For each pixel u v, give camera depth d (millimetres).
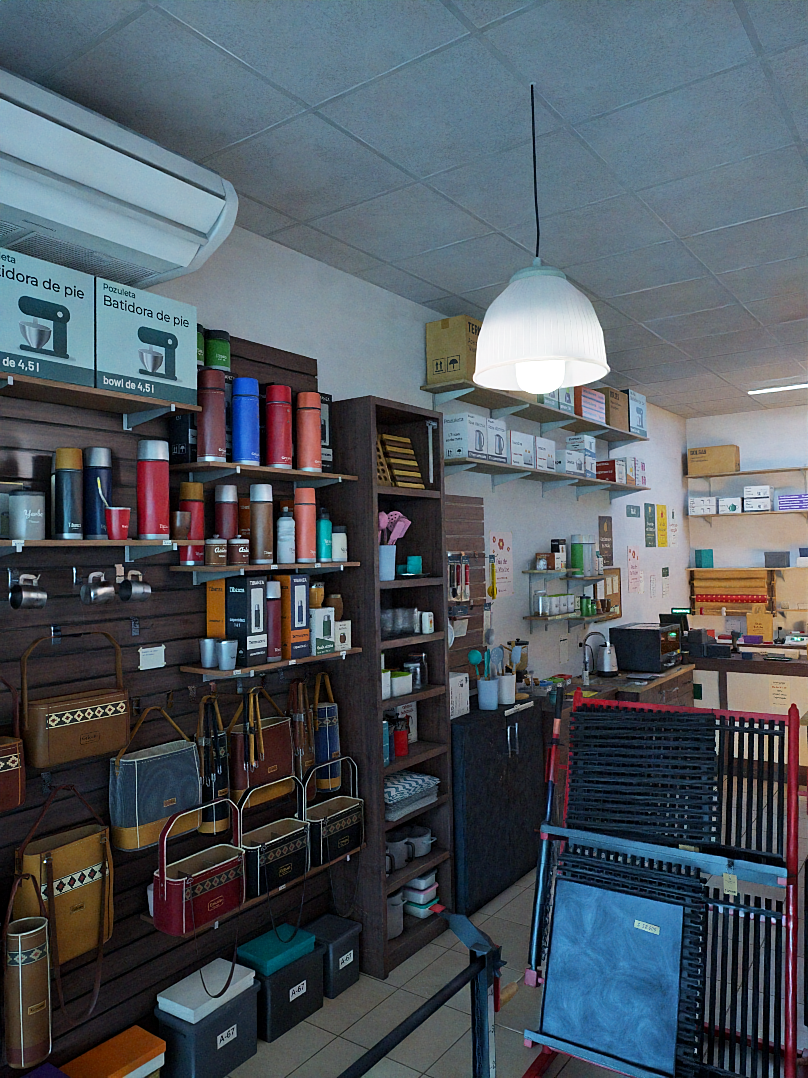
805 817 5368
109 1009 2711
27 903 2340
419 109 2497
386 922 3463
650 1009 2600
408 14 2057
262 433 3303
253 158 2778
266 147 2706
